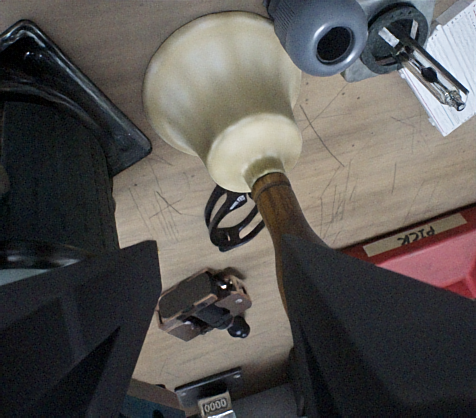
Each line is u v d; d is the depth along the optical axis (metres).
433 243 0.368
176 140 0.230
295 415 0.571
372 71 0.212
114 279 0.067
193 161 0.261
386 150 0.307
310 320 0.057
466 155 0.340
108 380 0.065
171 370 0.457
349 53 0.180
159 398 0.132
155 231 0.296
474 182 0.372
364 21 0.172
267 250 0.352
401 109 0.283
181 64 0.202
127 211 0.275
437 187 0.360
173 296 0.342
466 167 0.352
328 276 0.055
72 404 0.060
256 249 0.347
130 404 0.119
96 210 0.165
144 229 0.291
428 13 0.205
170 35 0.203
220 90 0.194
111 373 0.066
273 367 0.536
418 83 0.260
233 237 0.311
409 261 0.432
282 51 0.214
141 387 0.127
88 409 0.059
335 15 0.165
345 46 0.181
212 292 0.332
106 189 0.186
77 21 0.186
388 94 0.270
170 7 0.194
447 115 0.287
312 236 0.161
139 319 0.076
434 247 0.367
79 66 0.201
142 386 0.128
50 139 0.170
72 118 0.190
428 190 0.359
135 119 0.229
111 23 0.191
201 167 0.267
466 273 0.494
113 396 0.066
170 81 0.205
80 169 0.172
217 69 0.197
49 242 0.138
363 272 0.056
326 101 0.259
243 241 0.308
